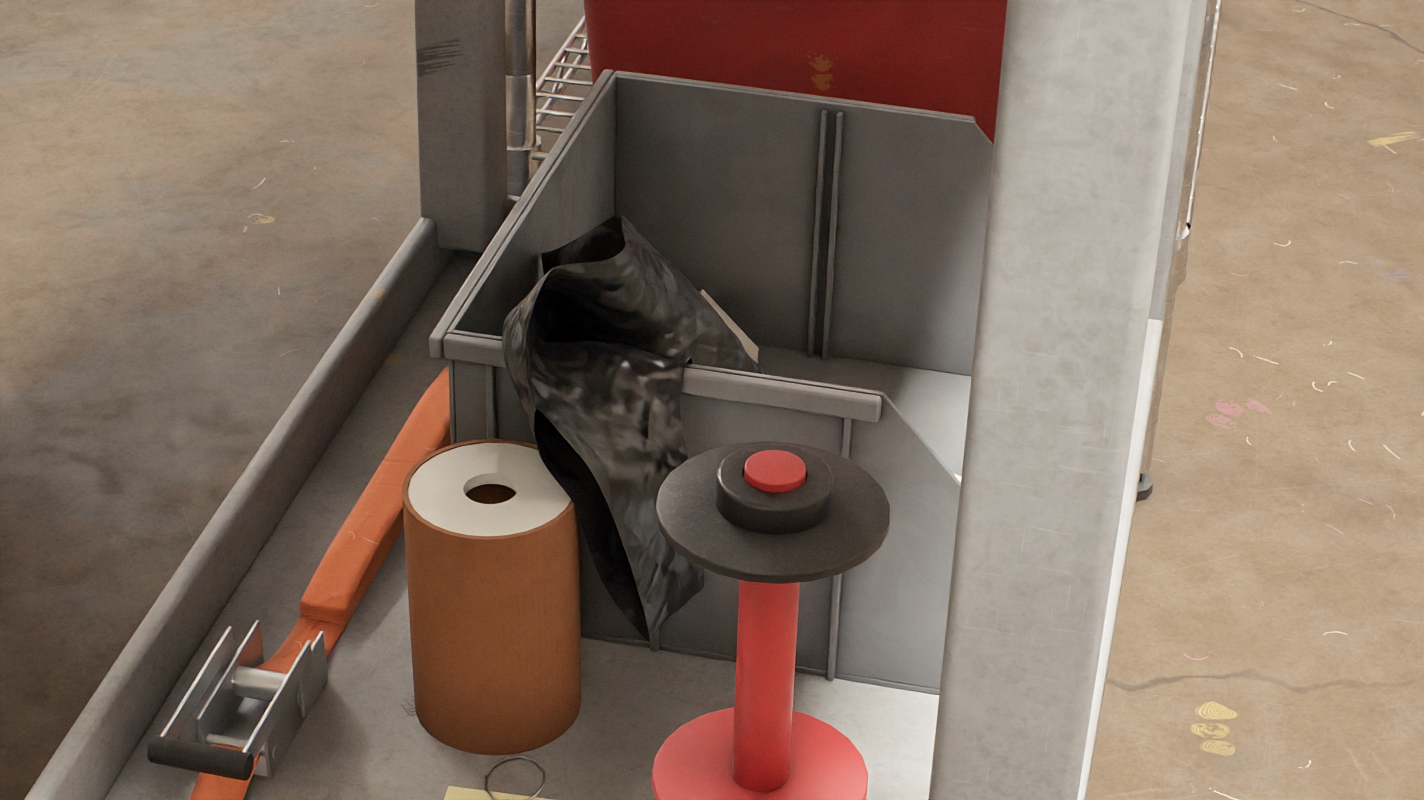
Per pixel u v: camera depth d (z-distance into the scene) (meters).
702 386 1.151
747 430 1.169
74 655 1.471
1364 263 1.961
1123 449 0.677
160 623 1.179
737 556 0.902
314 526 1.326
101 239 1.889
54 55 2.164
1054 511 0.691
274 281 1.847
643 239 1.199
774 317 1.480
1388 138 2.155
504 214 1.546
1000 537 0.699
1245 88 2.220
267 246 1.890
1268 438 1.740
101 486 1.617
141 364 1.743
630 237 1.167
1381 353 1.846
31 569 1.539
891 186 1.415
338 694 1.212
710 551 0.904
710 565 0.900
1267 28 2.337
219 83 2.124
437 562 1.123
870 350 1.480
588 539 1.151
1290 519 1.659
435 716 1.181
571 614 1.165
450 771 1.171
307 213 1.936
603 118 1.395
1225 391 1.788
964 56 1.593
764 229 1.447
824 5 1.589
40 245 1.878
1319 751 1.462
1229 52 2.284
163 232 1.902
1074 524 0.692
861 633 1.224
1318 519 1.661
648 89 1.409
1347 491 1.690
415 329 1.497
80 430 1.670
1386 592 1.596
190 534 1.579
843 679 1.243
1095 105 0.619
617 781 1.172
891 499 1.176
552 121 2.087
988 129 1.624
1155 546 1.625
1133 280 0.645
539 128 1.633
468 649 1.145
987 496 0.692
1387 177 2.091
